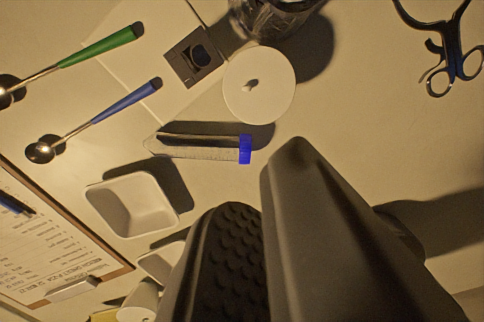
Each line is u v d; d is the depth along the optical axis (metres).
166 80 0.216
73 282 0.348
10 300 0.372
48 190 0.269
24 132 0.231
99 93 0.217
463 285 0.458
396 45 0.215
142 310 0.327
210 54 0.169
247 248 0.052
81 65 0.204
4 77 0.204
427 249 0.386
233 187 0.287
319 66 0.220
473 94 0.247
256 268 0.050
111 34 0.188
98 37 0.194
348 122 0.253
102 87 0.215
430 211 0.338
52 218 0.285
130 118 0.232
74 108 0.223
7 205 0.261
